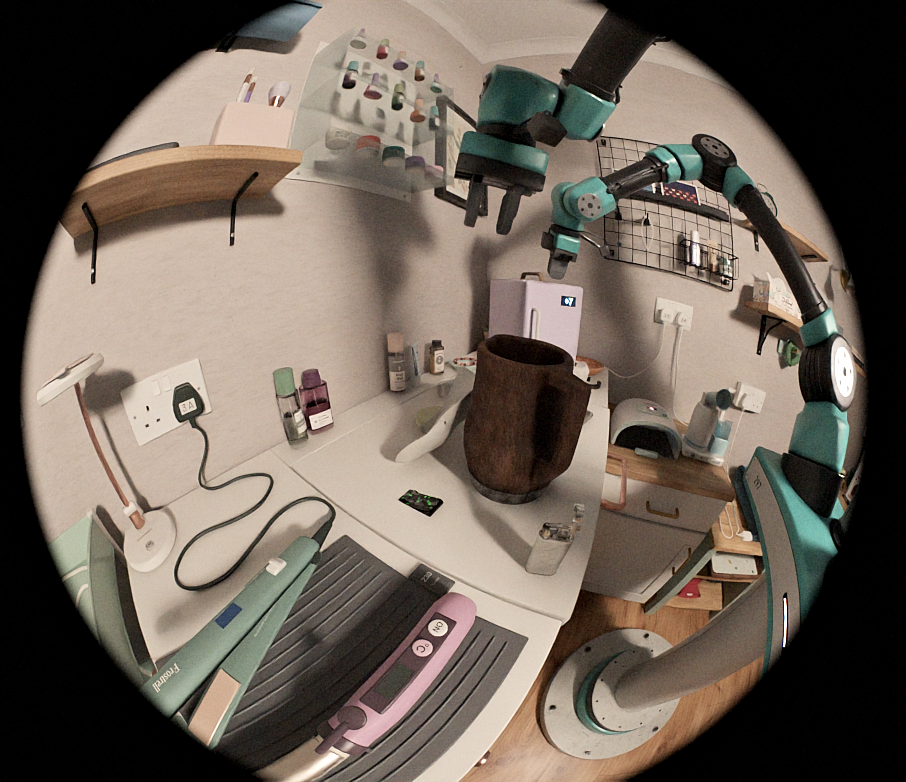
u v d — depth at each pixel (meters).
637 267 0.672
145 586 0.101
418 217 0.596
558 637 0.613
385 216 0.510
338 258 0.451
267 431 0.410
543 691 0.425
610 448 0.608
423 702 0.100
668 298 0.645
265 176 0.209
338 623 0.160
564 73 0.106
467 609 0.154
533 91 0.135
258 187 0.233
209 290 0.266
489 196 0.847
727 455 0.627
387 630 0.161
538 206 0.773
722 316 0.533
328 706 0.083
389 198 0.499
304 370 0.456
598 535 0.627
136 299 0.163
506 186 0.240
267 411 0.404
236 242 0.275
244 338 0.340
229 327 0.312
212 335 0.290
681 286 0.600
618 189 0.320
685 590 0.520
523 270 0.903
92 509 0.088
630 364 0.802
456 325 0.879
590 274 0.777
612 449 0.603
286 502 0.293
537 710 0.360
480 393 0.284
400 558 0.238
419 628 0.139
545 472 0.251
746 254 0.381
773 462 0.190
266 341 0.376
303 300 0.417
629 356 0.796
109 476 0.122
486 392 0.275
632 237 0.629
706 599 0.455
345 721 0.057
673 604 0.516
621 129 0.451
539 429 0.262
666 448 0.576
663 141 0.381
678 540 0.476
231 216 0.246
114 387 0.155
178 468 0.262
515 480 0.278
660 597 0.554
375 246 0.517
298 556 0.187
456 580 0.215
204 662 0.052
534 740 0.249
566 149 0.611
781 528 0.104
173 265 0.200
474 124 0.610
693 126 0.250
